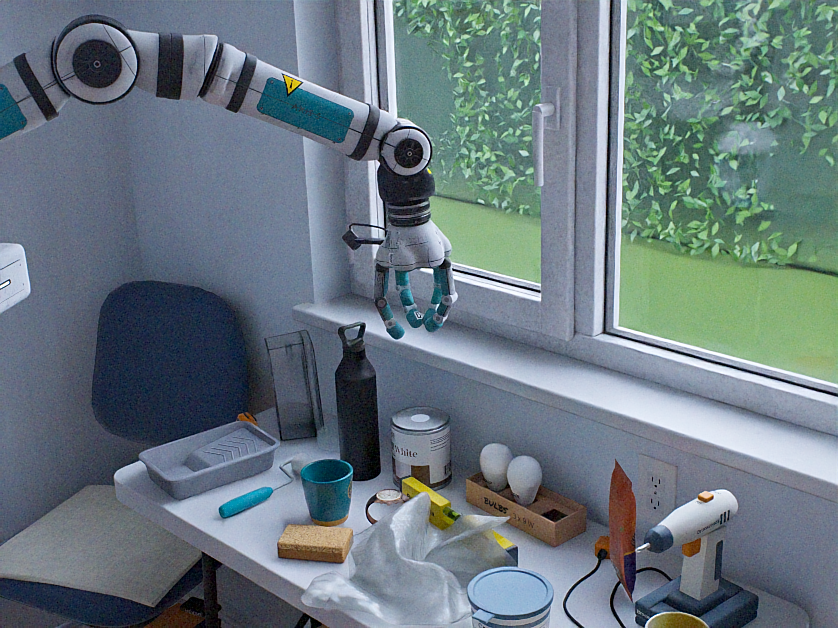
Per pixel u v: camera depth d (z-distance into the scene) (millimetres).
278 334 2446
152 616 2255
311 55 2182
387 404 2246
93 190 2641
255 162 2341
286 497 2021
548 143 1881
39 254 2579
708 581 1593
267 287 2429
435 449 1999
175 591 2295
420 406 2073
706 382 1812
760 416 1752
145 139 2614
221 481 2061
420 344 2092
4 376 2583
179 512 1984
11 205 2507
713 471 1731
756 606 1619
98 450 2803
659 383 1879
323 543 1814
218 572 2915
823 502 1610
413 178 1529
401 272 1638
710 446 1674
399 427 2006
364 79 2157
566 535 1844
